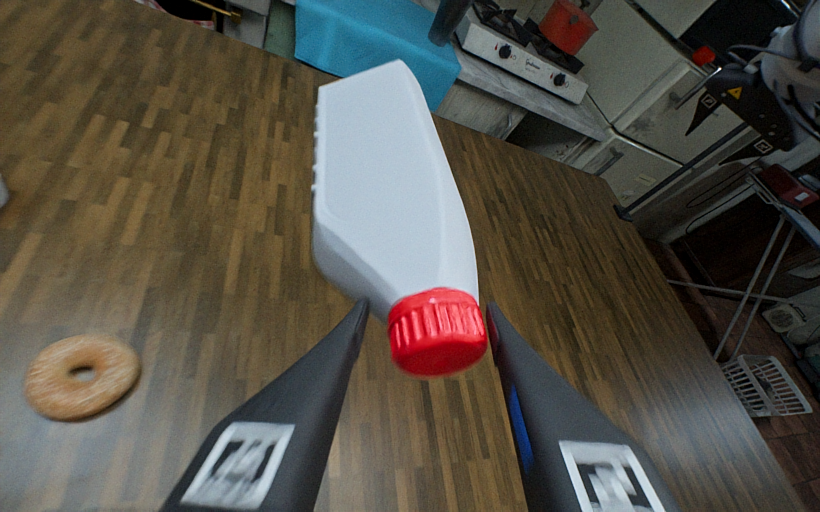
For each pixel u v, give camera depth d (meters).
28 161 0.464
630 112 1.314
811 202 2.380
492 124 1.283
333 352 0.132
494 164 1.028
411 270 0.162
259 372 0.449
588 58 1.519
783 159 2.576
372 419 0.480
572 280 0.880
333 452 0.437
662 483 0.086
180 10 1.361
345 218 0.185
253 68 0.775
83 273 0.423
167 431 0.378
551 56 1.301
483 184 0.940
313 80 0.852
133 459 0.355
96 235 0.452
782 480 0.817
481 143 1.063
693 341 0.983
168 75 0.654
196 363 0.424
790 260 2.663
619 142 1.390
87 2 0.663
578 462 0.089
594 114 1.452
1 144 0.460
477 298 0.172
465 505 0.473
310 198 0.645
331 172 0.214
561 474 0.087
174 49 0.698
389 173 0.197
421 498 0.454
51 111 0.515
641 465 0.089
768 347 3.132
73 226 0.445
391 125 0.226
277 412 0.104
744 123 0.962
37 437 0.334
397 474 0.456
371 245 0.172
